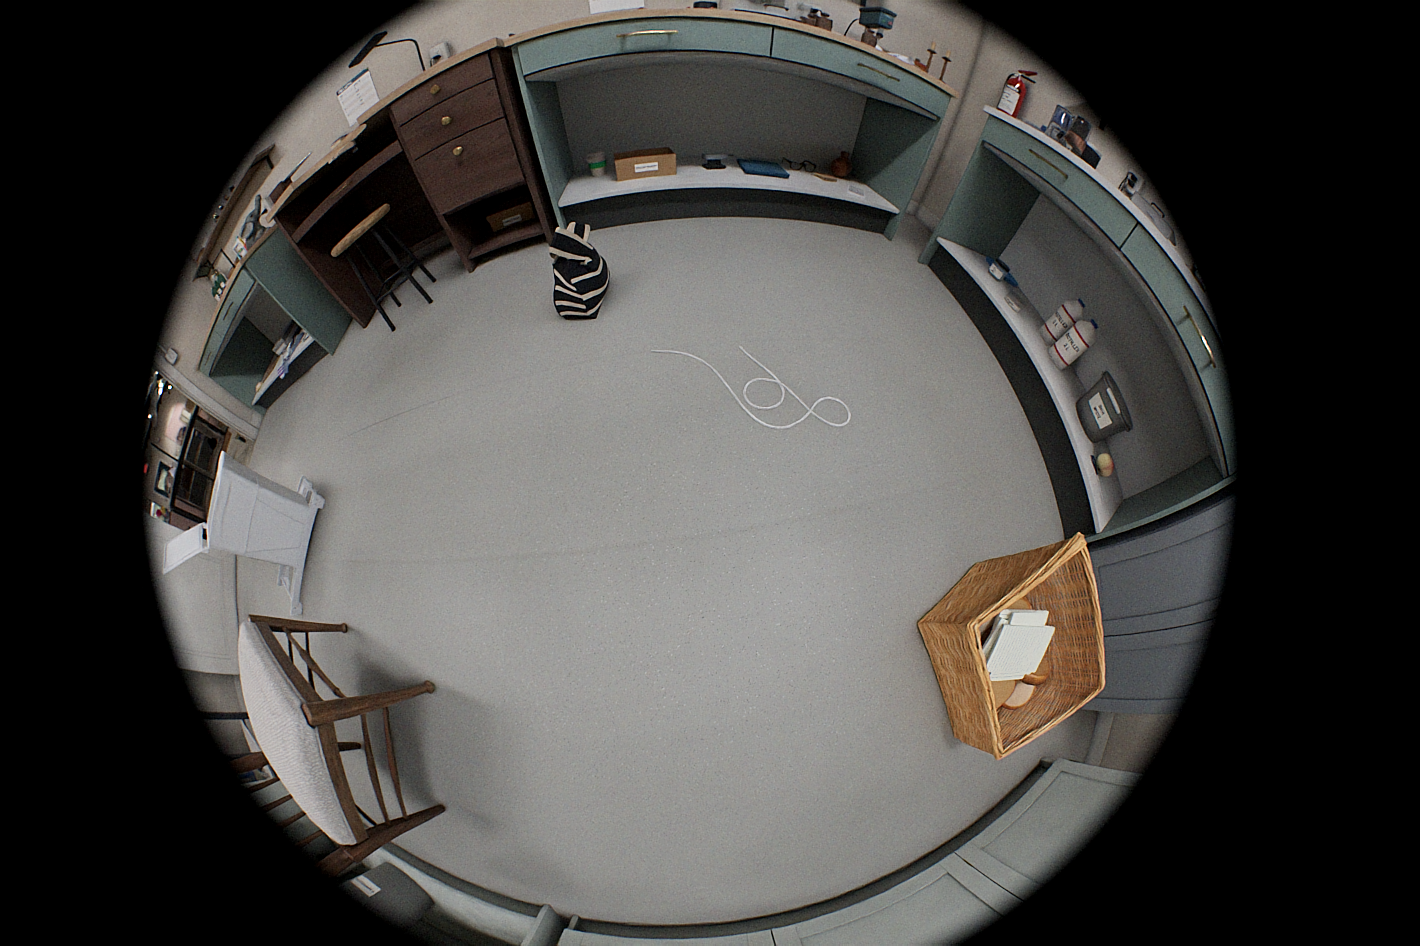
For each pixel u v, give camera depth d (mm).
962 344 789
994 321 731
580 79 499
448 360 754
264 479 359
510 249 977
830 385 699
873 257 944
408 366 762
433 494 606
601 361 723
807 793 380
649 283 831
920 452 639
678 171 884
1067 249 374
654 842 334
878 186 899
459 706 435
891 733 417
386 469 630
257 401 691
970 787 295
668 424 660
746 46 267
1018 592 311
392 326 834
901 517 585
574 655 499
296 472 630
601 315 783
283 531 409
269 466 646
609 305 798
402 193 664
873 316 800
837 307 805
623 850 319
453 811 300
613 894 236
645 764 419
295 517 467
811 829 334
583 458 634
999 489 602
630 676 488
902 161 672
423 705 421
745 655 502
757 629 518
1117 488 402
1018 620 310
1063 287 498
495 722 432
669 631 519
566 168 845
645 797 387
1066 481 531
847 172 924
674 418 665
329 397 756
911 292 872
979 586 430
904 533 573
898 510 591
